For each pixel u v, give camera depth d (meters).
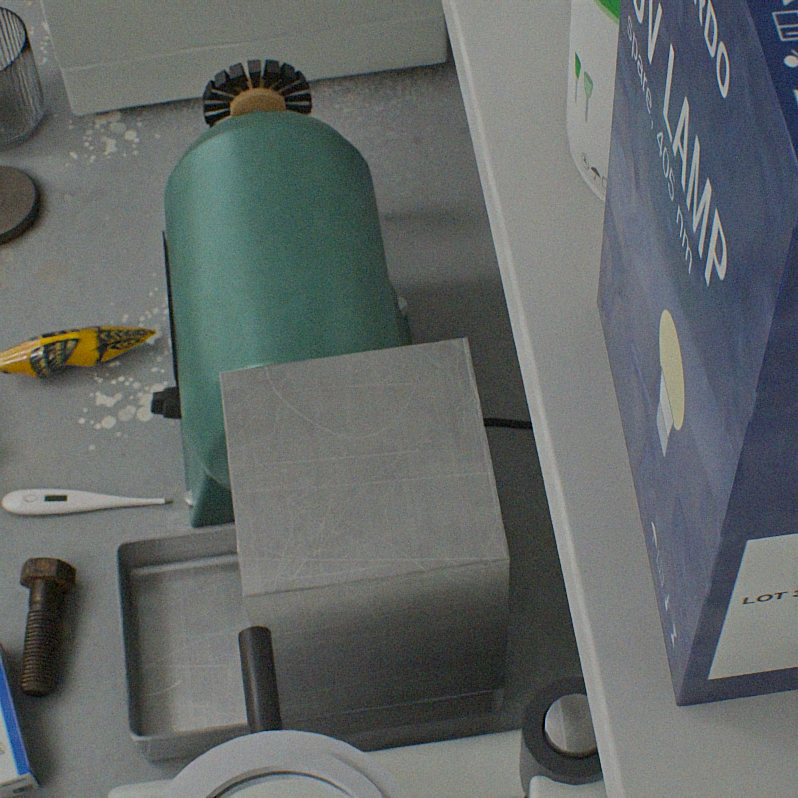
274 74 1.254
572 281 0.489
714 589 0.365
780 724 0.418
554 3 0.545
